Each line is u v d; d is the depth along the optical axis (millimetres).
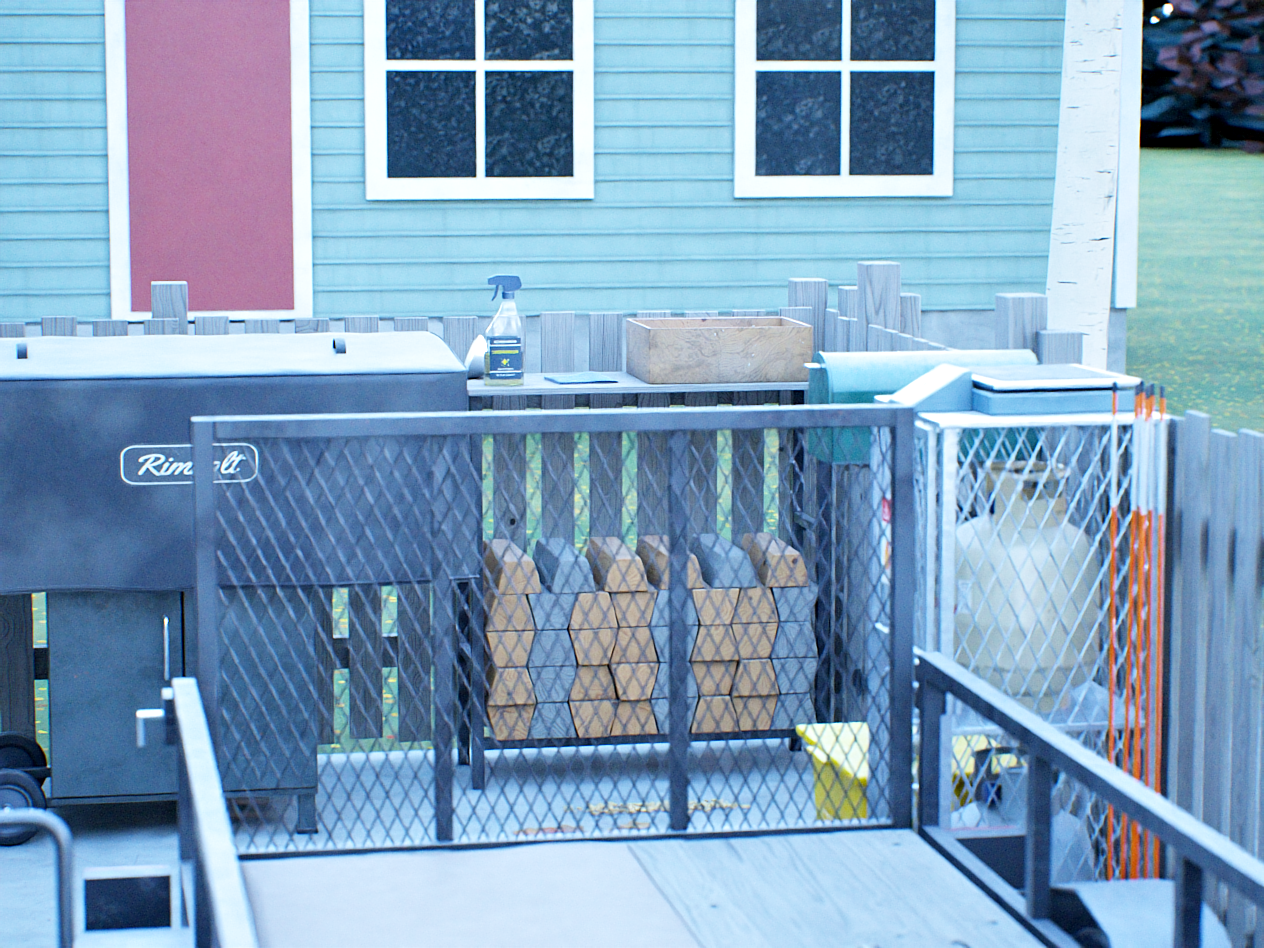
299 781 5023
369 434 4979
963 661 5620
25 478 6891
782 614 7739
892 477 5157
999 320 6514
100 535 6947
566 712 7667
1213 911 5393
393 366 7057
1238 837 5269
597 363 7998
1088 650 5631
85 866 6929
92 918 4923
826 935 4574
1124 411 5556
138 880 4929
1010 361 6258
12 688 7822
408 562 7091
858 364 6197
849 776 6005
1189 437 5453
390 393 7011
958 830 5231
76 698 7052
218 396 6936
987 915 4673
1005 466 5756
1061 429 6154
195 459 4931
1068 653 5592
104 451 6912
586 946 4486
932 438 5449
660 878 4888
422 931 4574
